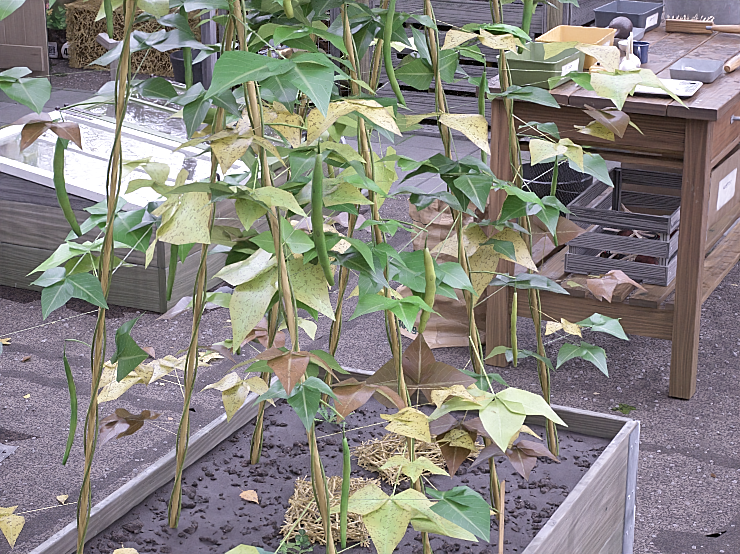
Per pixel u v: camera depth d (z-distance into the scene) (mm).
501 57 3068
